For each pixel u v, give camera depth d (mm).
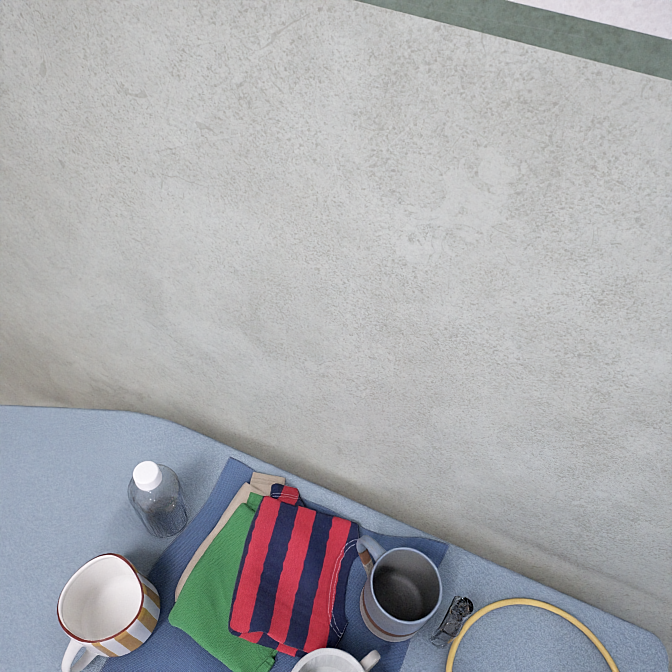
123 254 682
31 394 1202
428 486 789
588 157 377
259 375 758
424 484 790
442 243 477
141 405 1000
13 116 583
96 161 581
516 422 609
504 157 401
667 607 762
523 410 590
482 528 814
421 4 352
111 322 821
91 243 693
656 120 345
